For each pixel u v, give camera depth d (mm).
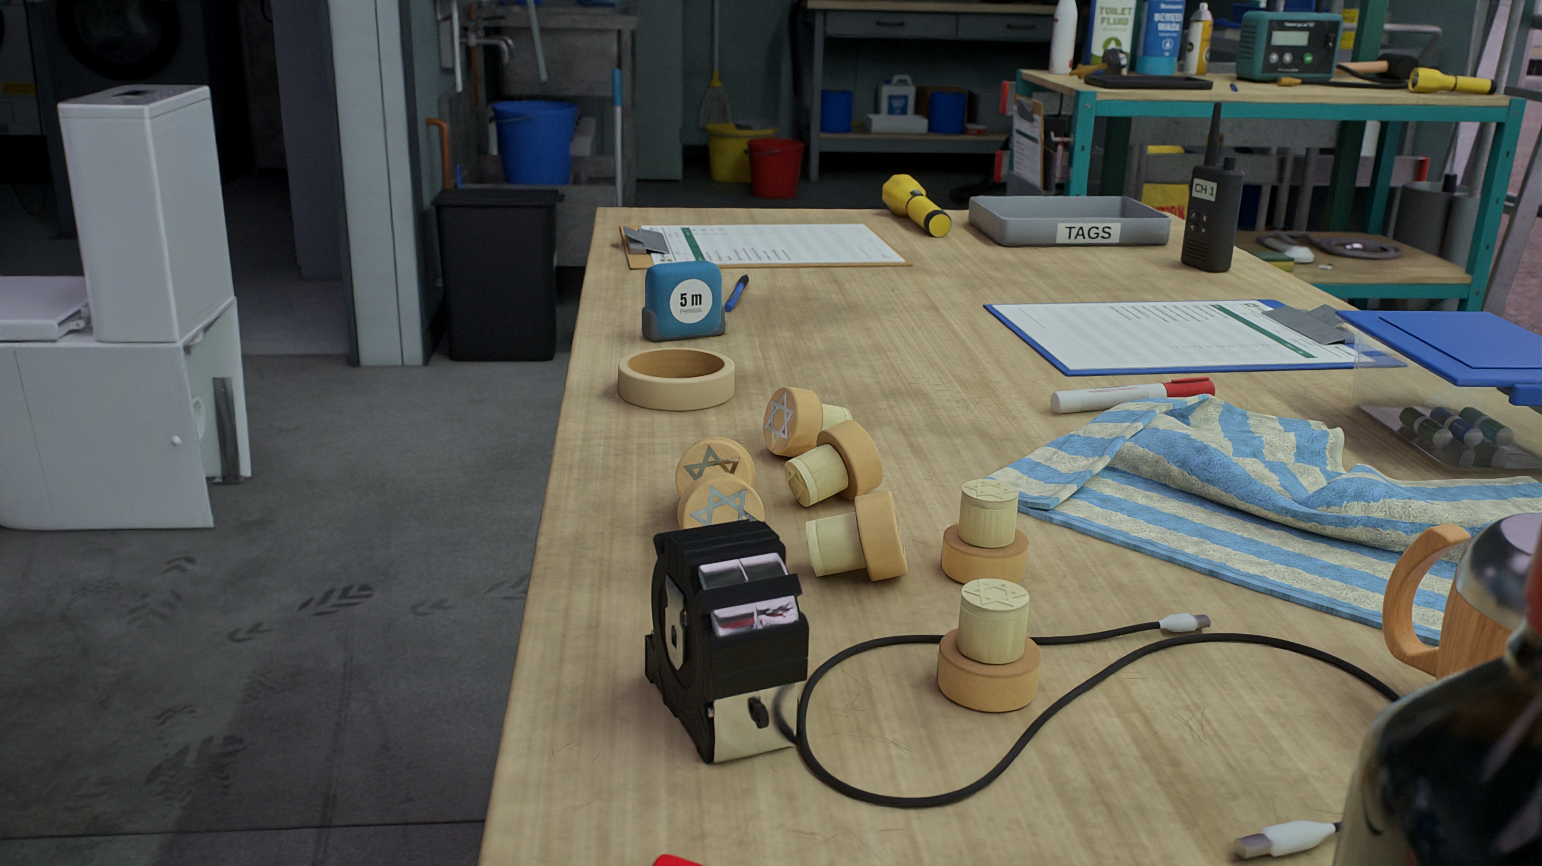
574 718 596
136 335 2443
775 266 1443
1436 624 694
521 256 3615
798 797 545
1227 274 1474
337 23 3342
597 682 625
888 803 539
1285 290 1409
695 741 574
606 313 1249
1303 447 914
